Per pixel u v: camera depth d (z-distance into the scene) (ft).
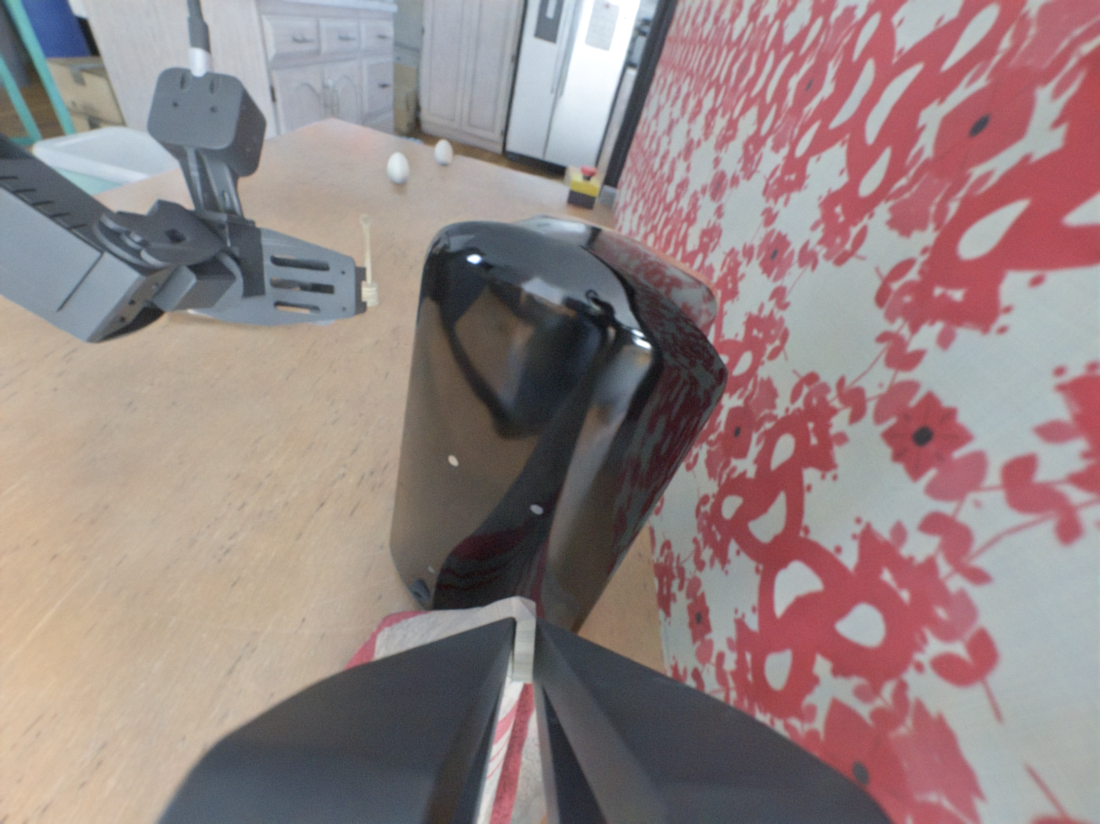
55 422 1.086
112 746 0.703
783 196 0.973
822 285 0.770
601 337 0.434
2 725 0.692
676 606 1.012
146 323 0.758
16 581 0.832
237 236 0.857
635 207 2.661
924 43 0.668
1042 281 0.438
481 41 11.686
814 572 0.637
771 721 0.650
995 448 0.444
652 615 1.084
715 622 0.847
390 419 1.352
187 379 1.281
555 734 0.254
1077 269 0.412
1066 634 0.361
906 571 0.504
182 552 0.937
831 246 0.771
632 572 1.159
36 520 0.916
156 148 5.182
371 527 1.079
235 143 0.784
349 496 1.127
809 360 0.757
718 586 0.866
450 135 13.500
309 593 0.937
